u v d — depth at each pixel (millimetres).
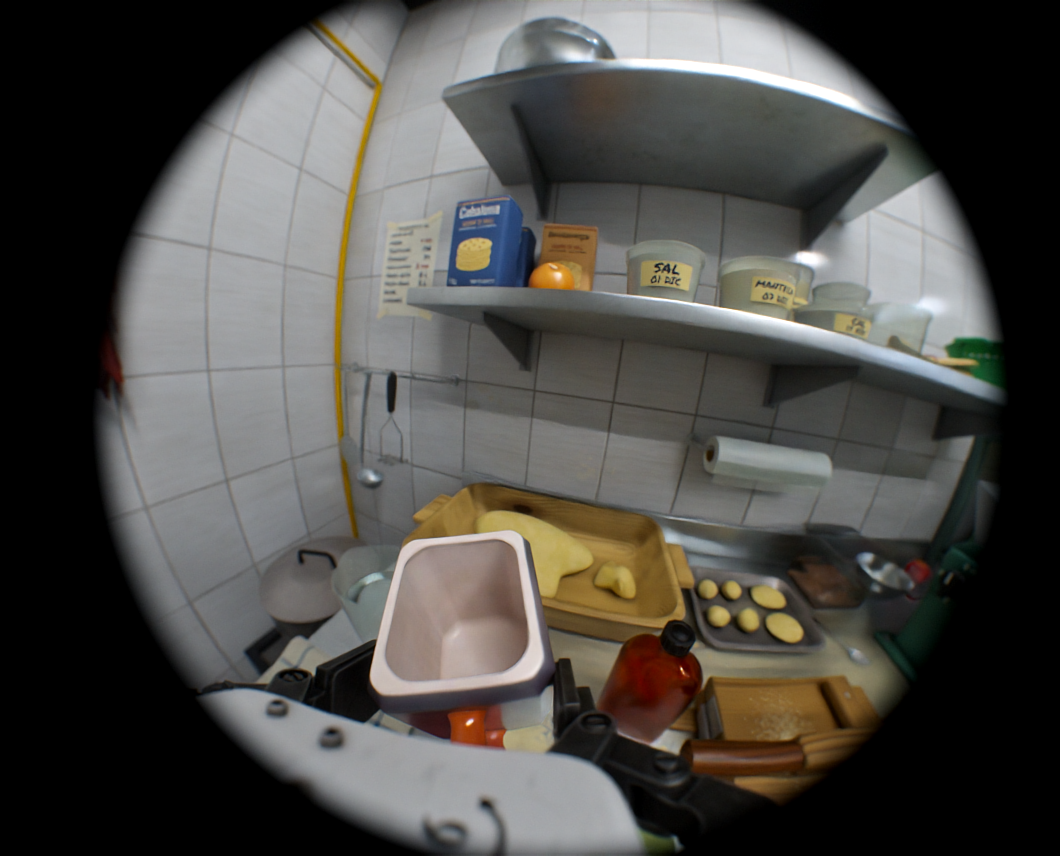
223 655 387
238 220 389
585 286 472
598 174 486
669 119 306
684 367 555
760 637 351
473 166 574
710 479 583
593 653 344
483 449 711
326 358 741
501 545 140
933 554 409
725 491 578
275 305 545
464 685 68
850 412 470
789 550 537
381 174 637
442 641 151
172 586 309
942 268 327
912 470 434
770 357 414
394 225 654
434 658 128
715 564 559
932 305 357
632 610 414
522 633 166
